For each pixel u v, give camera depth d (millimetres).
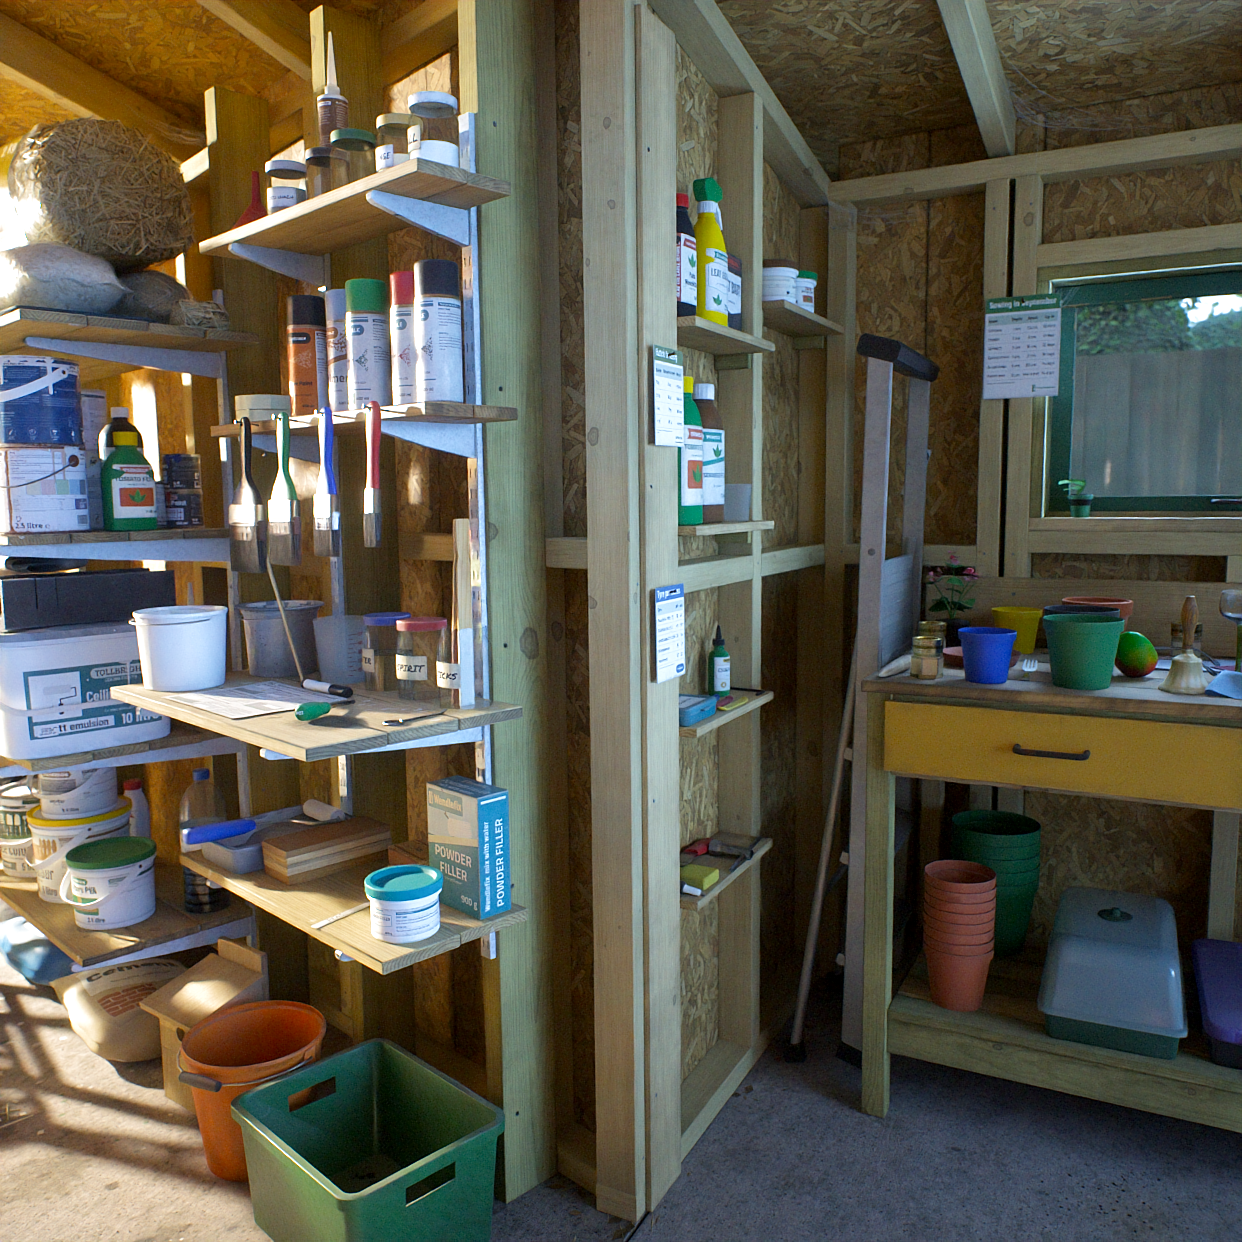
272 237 1787
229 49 2274
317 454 1953
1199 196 2168
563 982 1926
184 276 2622
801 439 2552
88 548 2092
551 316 1792
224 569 2746
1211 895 2226
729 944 2225
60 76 2314
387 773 2091
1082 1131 2003
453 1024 2223
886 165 2441
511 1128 1810
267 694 1744
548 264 1780
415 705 1651
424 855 1750
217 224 2226
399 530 2200
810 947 2205
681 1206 1805
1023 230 2255
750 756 2158
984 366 2307
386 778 2091
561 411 1826
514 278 1682
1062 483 2272
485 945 1770
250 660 1935
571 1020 1948
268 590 2347
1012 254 2339
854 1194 1831
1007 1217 1768
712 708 1886
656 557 1693
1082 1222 1754
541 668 1782
